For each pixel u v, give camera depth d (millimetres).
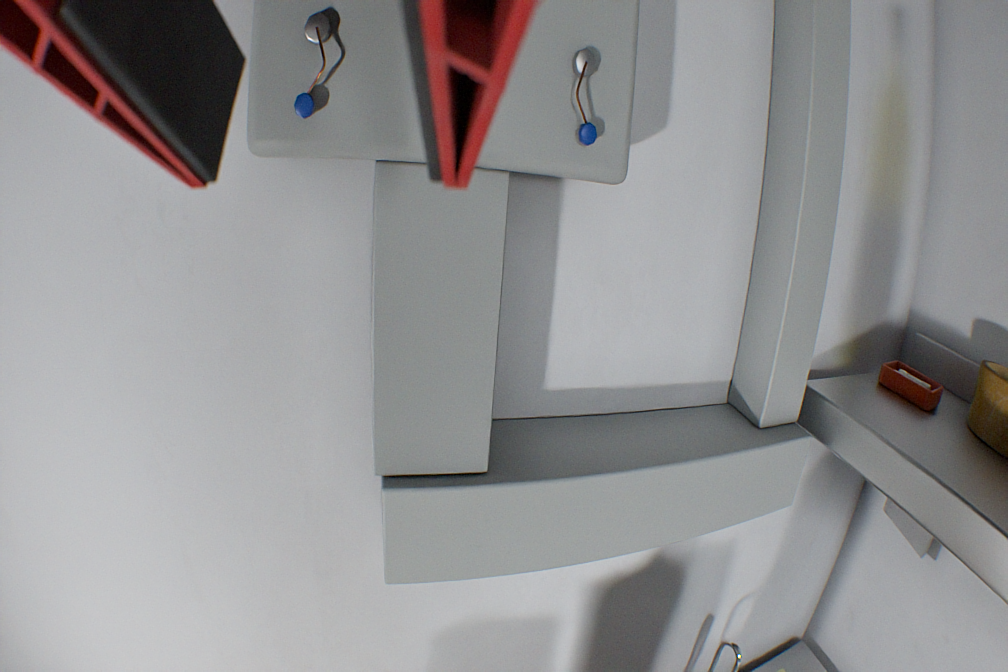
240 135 203
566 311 268
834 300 330
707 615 392
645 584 350
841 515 429
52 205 178
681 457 249
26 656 232
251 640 277
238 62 56
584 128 174
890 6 275
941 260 329
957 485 170
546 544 234
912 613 323
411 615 300
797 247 251
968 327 294
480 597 309
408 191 182
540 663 346
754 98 263
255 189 211
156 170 194
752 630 433
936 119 319
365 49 154
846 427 261
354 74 156
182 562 250
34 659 235
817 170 242
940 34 292
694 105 255
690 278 284
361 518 271
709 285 289
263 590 269
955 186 303
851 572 428
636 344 286
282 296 228
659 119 252
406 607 297
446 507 213
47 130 167
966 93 272
